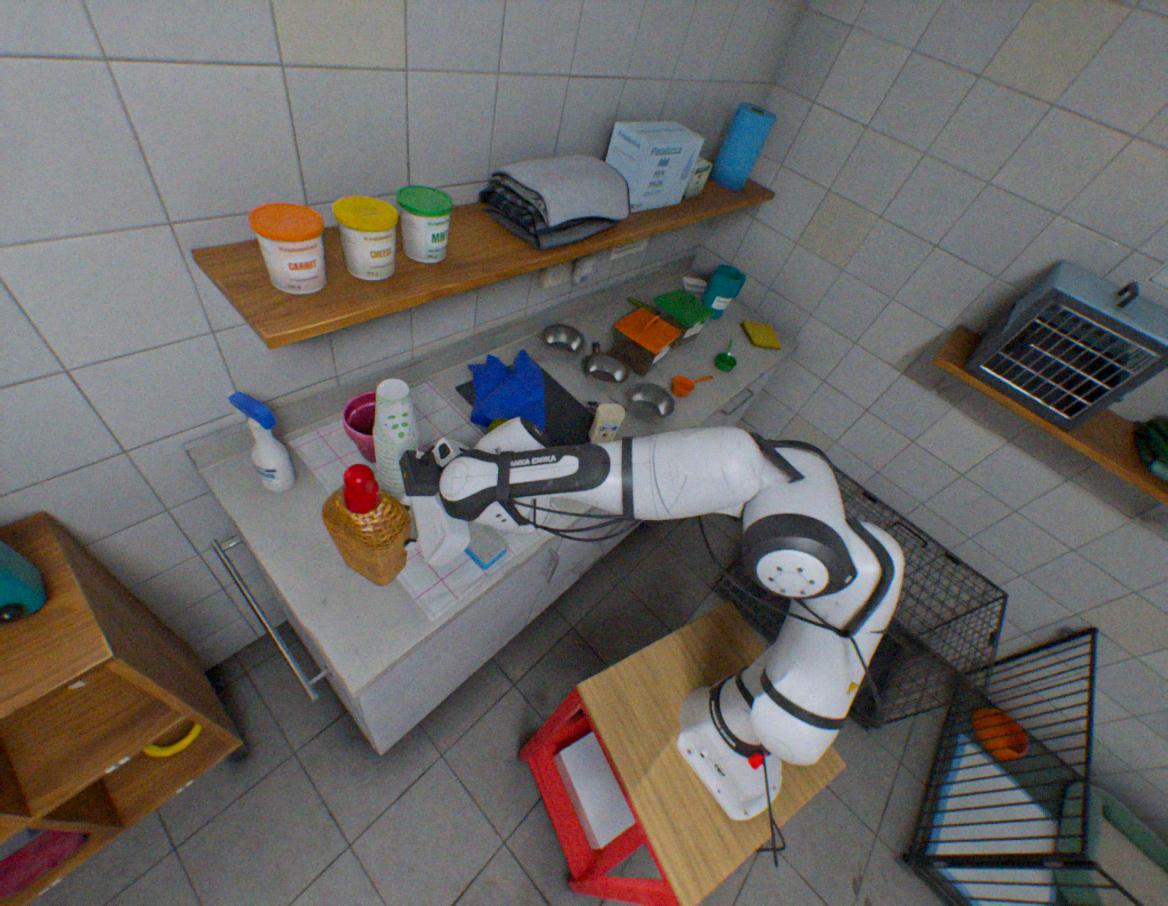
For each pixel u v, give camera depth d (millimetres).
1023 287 1469
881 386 1863
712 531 2370
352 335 1081
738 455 532
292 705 1517
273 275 718
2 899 997
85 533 932
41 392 733
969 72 1351
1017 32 1263
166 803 1310
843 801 1719
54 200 612
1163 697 1685
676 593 2100
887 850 1652
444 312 1242
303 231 681
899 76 1451
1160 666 1651
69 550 849
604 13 1008
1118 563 1606
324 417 1153
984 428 1695
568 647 1838
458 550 802
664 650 1049
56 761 905
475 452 661
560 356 1494
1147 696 1716
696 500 554
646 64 1186
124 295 729
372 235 746
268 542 940
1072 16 1194
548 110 1066
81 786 892
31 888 1027
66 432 794
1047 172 1334
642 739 924
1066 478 1601
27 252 625
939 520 1935
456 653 1247
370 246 759
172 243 730
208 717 1071
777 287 1966
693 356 1712
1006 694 2061
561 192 952
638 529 2271
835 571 485
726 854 838
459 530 800
